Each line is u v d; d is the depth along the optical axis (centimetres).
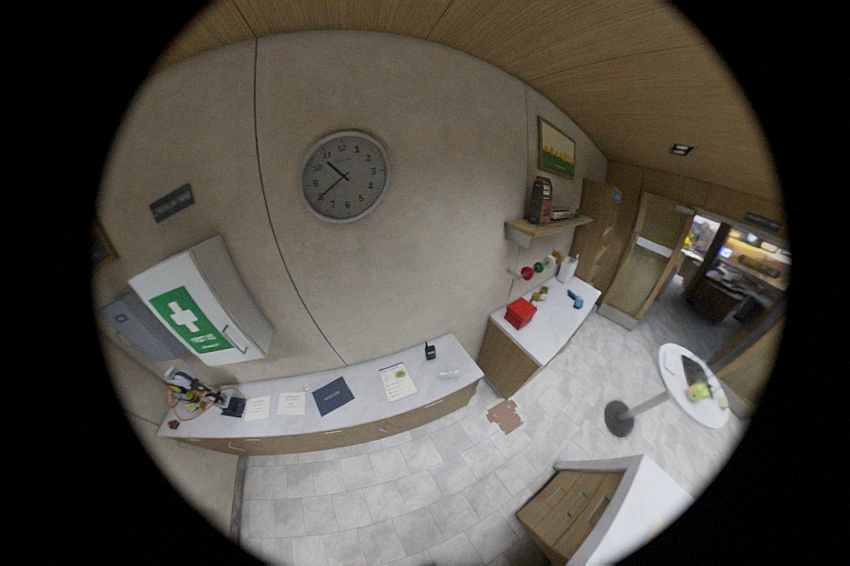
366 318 71.7
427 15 15.8
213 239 22.7
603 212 106.2
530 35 18.8
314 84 23.6
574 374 126.6
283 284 46.9
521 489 42.6
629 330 147.8
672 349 41.3
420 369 81.6
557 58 25.2
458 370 75.0
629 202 133.4
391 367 81.3
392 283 70.5
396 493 46.4
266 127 23.0
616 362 116.2
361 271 61.7
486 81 44.8
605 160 137.4
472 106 49.6
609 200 96.8
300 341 58.7
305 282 51.7
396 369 80.3
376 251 61.4
